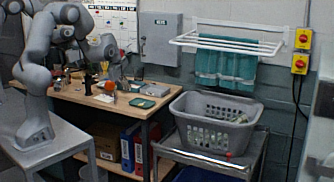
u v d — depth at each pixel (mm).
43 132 1466
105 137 2344
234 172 1558
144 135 1885
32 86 1356
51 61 2427
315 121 1148
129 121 2558
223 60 1871
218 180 2120
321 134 1153
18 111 1828
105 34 1815
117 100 1983
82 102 1987
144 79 2356
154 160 1773
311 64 1787
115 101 1894
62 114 2276
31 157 1380
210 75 1941
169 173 2330
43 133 1467
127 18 2229
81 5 1534
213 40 1778
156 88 2160
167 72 2248
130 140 2175
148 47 2156
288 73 1868
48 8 1444
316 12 1679
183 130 1740
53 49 2415
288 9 1745
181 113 1669
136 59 2328
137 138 2117
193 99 1975
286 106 1940
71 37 2113
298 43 1733
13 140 1513
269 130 1940
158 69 2272
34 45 1366
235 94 2071
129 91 2119
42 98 1435
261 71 1941
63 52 2428
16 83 2256
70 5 1414
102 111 2658
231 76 1898
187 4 2011
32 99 1409
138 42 2250
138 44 2255
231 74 1895
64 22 1422
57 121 1719
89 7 2346
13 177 2091
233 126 1559
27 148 1433
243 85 1871
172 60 2107
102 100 1975
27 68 1375
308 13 1701
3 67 2718
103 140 2341
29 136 1431
